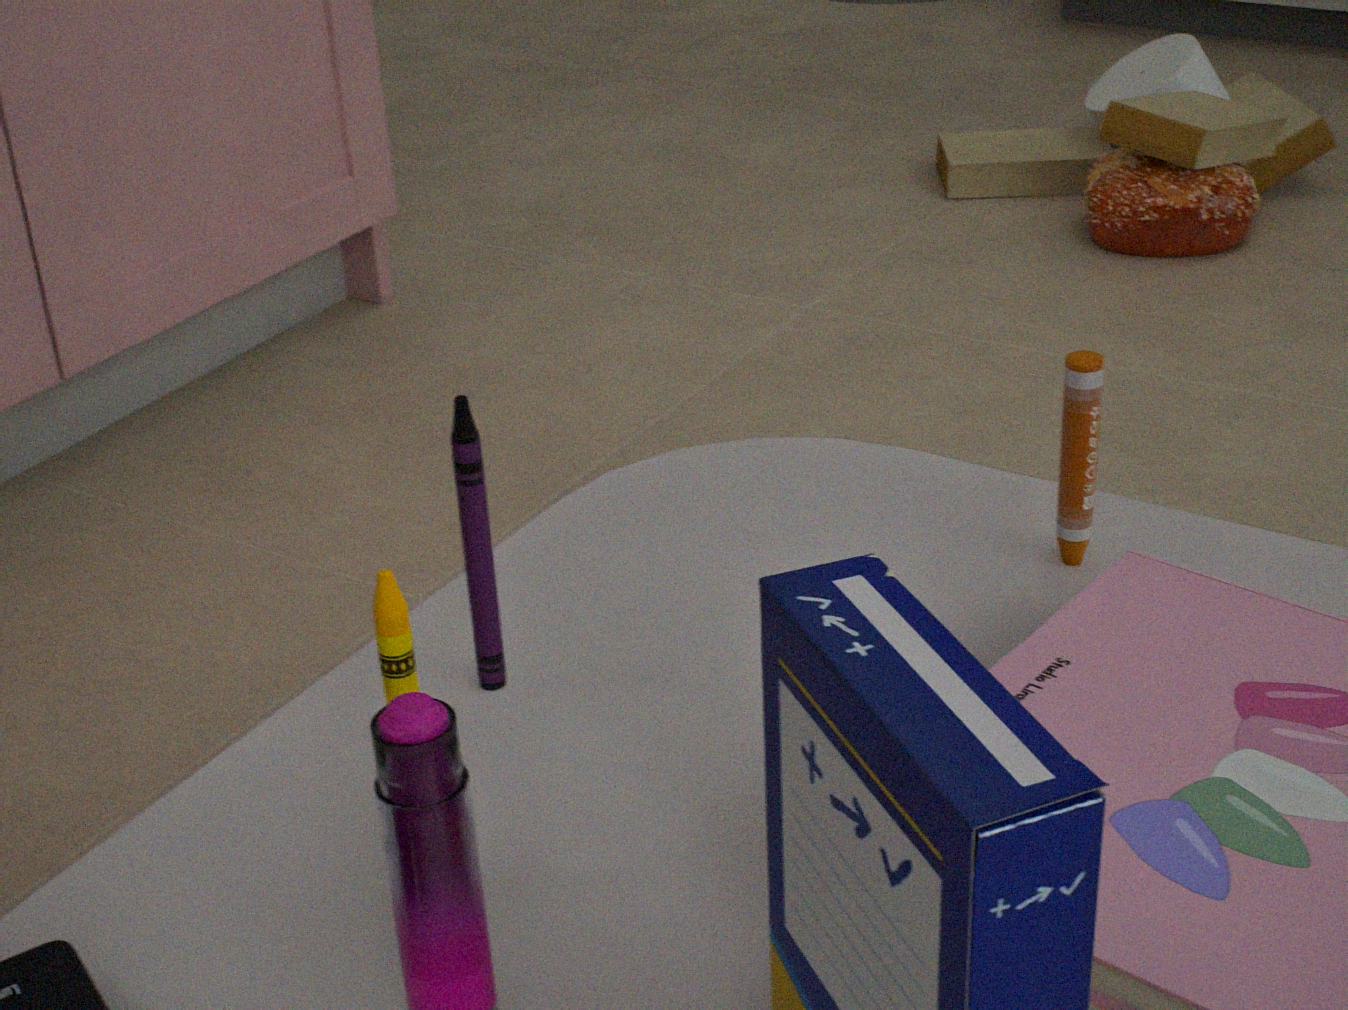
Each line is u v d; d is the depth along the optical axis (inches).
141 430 65.49
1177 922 15.89
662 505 25.03
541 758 20.28
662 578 23.41
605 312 72.60
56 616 54.99
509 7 113.73
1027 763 12.03
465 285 75.64
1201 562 23.14
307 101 67.42
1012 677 19.13
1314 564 22.98
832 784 13.59
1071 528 22.83
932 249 76.66
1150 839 16.84
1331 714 18.33
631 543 24.19
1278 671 19.00
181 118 62.54
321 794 19.91
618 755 20.26
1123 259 74.79
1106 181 74.78
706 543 24.10
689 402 65.39
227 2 63.11
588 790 19.76
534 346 70.13
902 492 25.03
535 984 17.28
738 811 19.34
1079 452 22.32
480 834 19.21
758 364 67.83
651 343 69.87
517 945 17.75
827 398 65.16
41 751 49.17
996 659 21.52
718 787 19.70
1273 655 19.25
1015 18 106.31
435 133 93.00
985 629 22.07
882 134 89.65
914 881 12.54
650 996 17.08
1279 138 78.75
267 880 18.74
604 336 70.62
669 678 21.49
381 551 57.40
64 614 55.07
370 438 64.12
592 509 25.02
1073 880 12.04
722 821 19.21
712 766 20.02
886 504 24.77
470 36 108.40
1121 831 16.95
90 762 48.64
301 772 20.27
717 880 18.42
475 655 22.09
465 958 15.68
